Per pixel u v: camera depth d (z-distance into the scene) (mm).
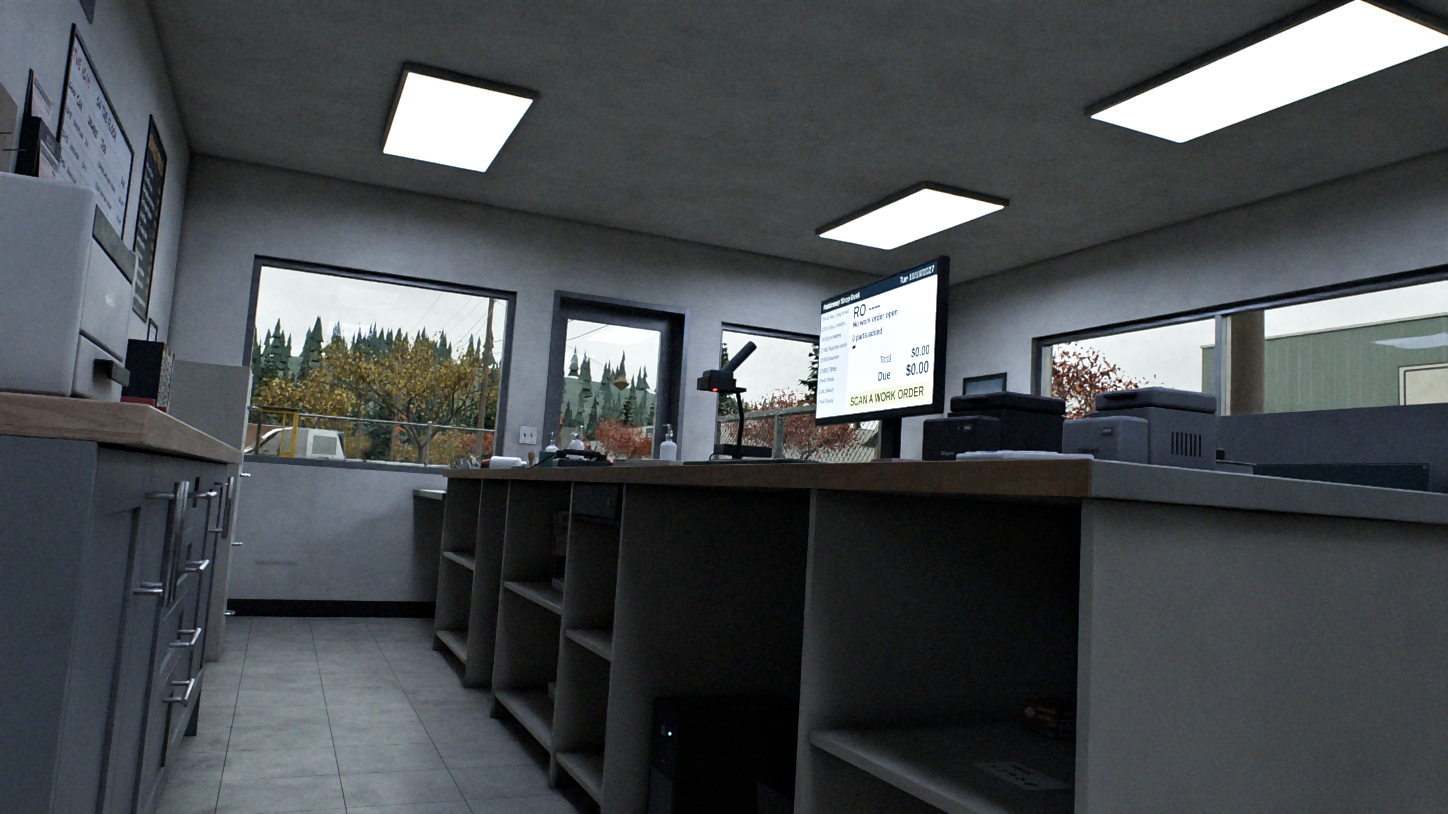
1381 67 3715
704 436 6958
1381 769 1193
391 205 6184
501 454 6418
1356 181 4913
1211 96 4055
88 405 923
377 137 5292
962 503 1688
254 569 5720
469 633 4099
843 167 5299
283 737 3137
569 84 4442
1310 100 4127
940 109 4458
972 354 7554
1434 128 4326
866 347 2198
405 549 6073
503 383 6456
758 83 4305
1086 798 1004
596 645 2561
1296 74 3815
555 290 6577
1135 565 1051
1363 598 1201
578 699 2834
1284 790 1120
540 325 6525
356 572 5947
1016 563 1727
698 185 5759
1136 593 1048
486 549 4152
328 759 2926
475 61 4263
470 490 5064
